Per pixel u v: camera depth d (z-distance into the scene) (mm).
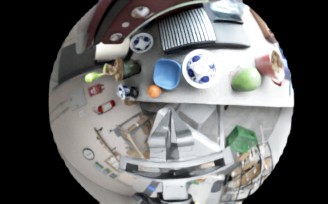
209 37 132
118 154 1282
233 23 75
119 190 755
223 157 57
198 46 176
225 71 183
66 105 351
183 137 76
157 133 90
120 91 387
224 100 217
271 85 83
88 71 707
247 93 162
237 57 143
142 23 59
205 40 150
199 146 360
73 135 409
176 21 144
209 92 236
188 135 77
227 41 121
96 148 837
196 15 116
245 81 115
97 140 915
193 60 158
